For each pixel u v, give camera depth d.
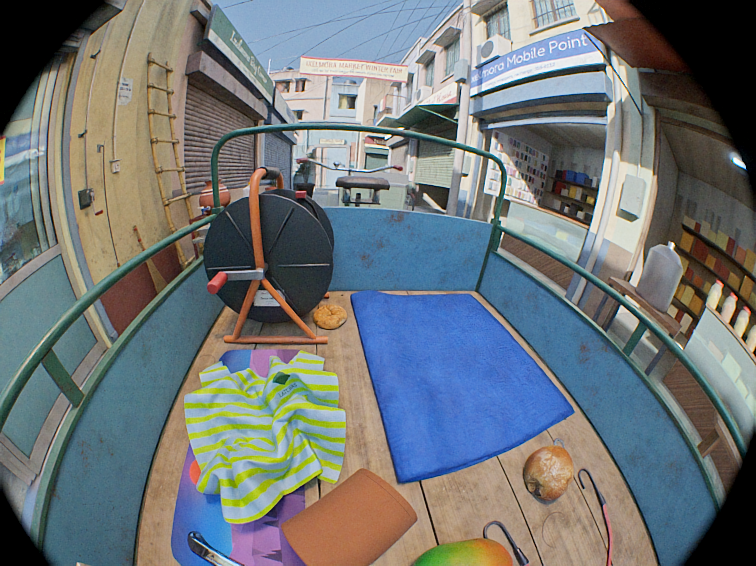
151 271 1.442
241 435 0.300
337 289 0.737
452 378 0.452
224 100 2.176
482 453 0.304
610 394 0.282
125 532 0.082
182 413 0.313
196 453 0.241
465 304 0.721
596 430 0.302
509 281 0.646
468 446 0.317
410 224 0.651
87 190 0.557
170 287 0.346
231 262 0.413
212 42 0.909
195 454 0.240
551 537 0.154
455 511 0.231
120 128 0.658
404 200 1.816
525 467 0.268
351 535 0.147
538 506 0.208
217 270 0.416
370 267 0.712
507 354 0.520
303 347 0.508
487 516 0.216
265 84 2.908
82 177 0.500
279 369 0.337
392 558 0.177
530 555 0.141
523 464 0.280
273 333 0.539
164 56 0.594
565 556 0.113
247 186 1.705
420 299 0.728
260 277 0.395
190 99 1.437
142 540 0.098
